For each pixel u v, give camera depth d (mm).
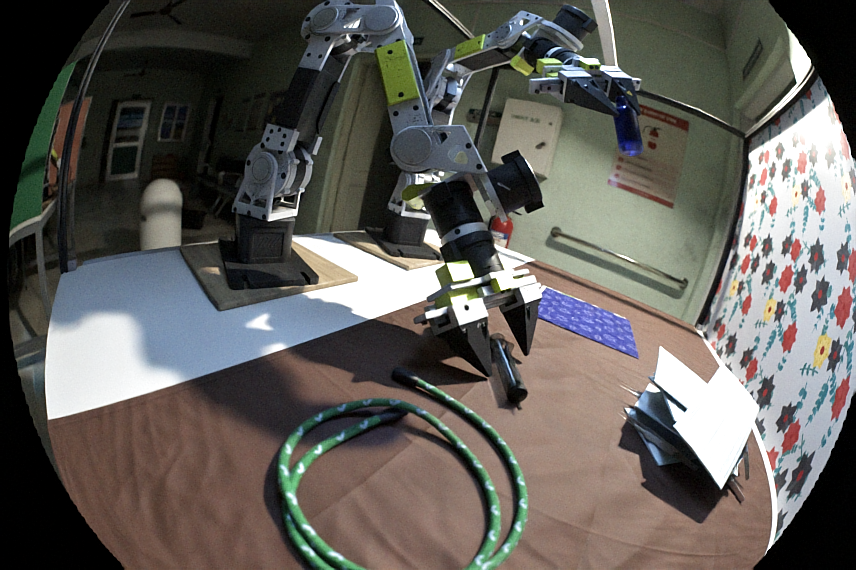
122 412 118
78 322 150
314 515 130
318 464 168
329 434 197
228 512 106
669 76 1263
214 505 105
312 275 413
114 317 196
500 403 281
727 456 159
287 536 109
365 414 227
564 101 330
